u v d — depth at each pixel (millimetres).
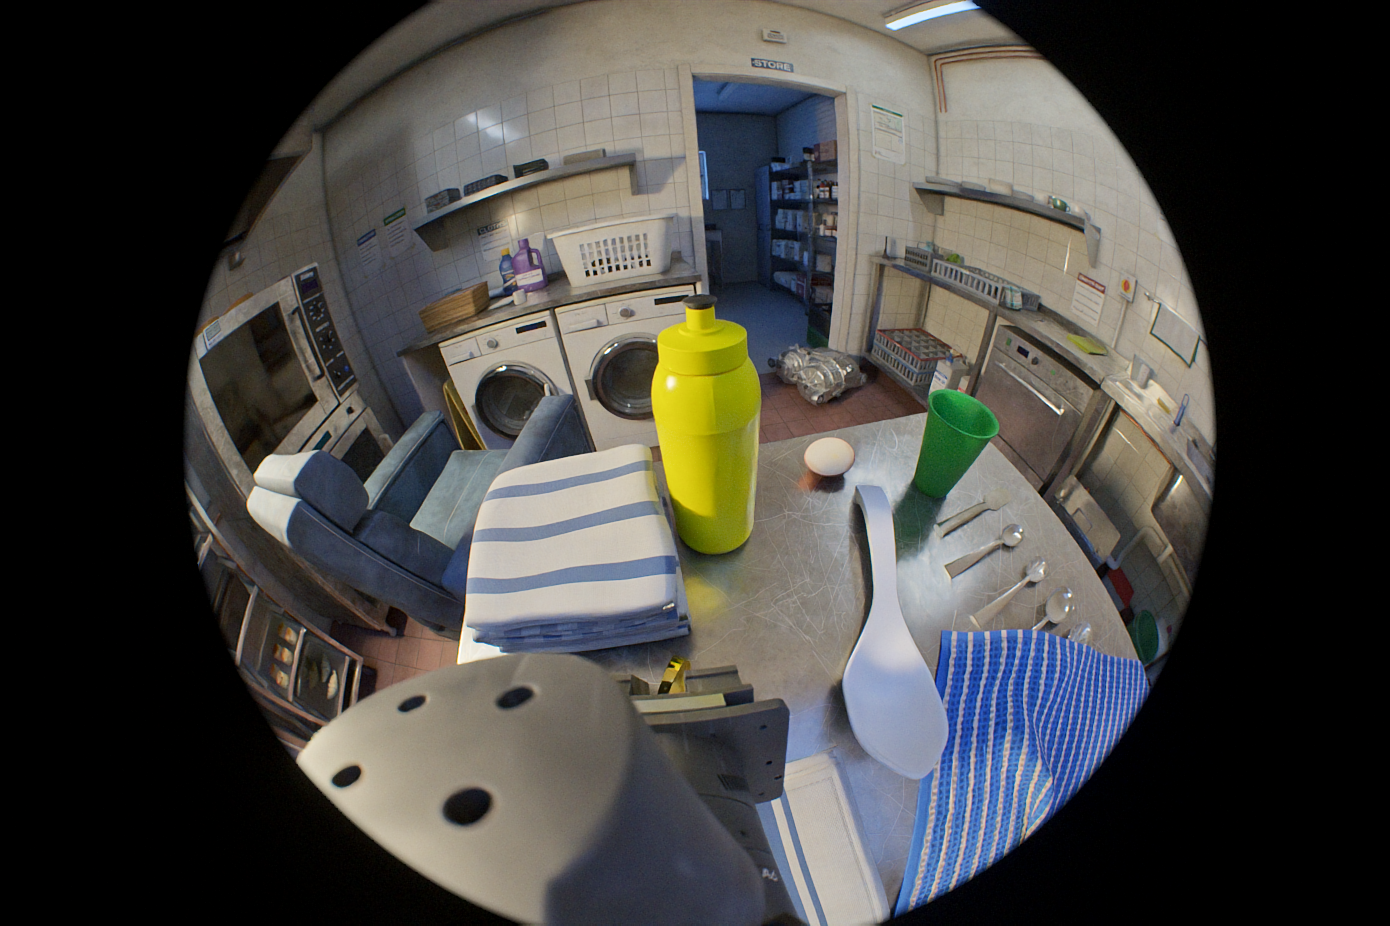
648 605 185
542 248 1531
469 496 919
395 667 779
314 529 257
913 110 1137
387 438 1079
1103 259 555
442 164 1017
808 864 73
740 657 217
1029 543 236
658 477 376
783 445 404
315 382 661
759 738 95
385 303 1388
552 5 480
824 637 221
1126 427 654
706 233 3758
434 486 968
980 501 296
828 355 2011
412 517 906
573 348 1382
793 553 286
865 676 184
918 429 407
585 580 201
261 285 437
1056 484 848
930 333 2175
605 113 1114
